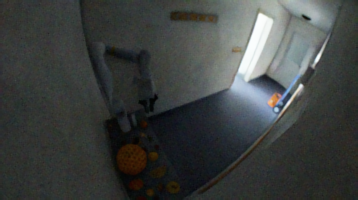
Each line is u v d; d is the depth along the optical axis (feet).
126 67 4.327
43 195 0.261
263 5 5.965
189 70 6.337
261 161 1.067
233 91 10.239
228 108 8.607
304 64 9.558
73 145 1.036
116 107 2.524
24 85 0.419
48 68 0.828
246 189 0.645
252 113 8.532
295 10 6.286
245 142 6.608
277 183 0.388
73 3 1.585
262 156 1.251
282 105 9.334
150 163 2.704
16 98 0.316
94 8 2.450
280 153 0.746
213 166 5.400
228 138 6.732
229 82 9.699
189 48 5.416
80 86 1.944
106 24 2.974
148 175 2.468
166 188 2.305
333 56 0.937
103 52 2.131
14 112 0.279
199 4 4.176
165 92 6.397
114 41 3.469
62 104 1.063
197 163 5.452
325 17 3.393
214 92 9.323
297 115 1.264
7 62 0.222
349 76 0.304
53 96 0.879
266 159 0.966
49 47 0.846
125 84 4.755
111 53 2.187
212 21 4.982
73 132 1.160
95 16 2.617
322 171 0.182
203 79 7.495
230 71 8.698
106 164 1.966
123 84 4.698
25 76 0.435
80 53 2.246
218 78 8.377
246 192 0.591
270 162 0.775
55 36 0.986
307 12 4.863
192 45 5.393
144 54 2.281
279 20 8.178
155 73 5.287
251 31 6.974
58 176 0.527
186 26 4.589
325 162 0.197
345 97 0.281
